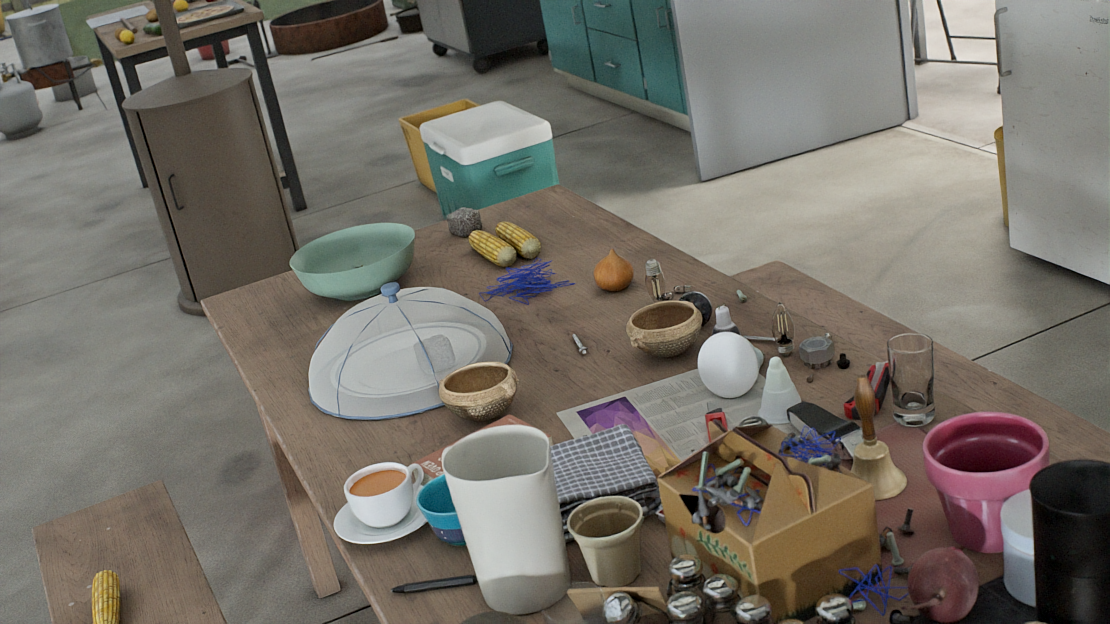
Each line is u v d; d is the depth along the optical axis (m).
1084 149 3.597
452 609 1.687
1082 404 3.245
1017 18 3.673
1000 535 1.557
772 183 5.082
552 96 6.878
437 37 8.021
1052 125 3.683
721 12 5.023
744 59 5.113
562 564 1.652
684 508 1.582
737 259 4.480
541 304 2.517
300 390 2.374
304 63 8.918
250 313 2.767
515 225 2.809
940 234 4.345
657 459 1.923
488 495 1.569
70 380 4.642
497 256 2.702
